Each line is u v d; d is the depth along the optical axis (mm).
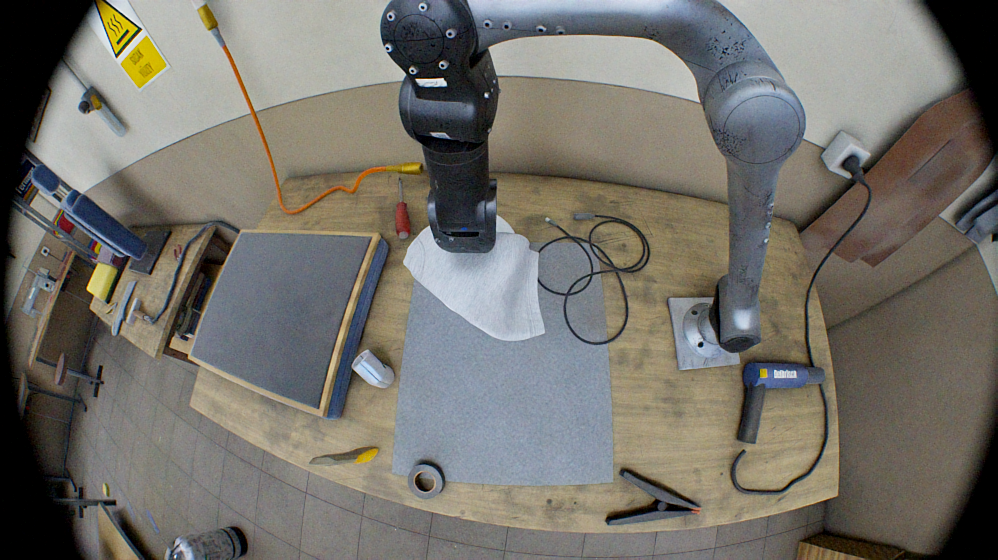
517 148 617
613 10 118
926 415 457
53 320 943
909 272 584
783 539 840
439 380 481
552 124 547
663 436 425
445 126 215
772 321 494
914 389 553
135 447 1045
